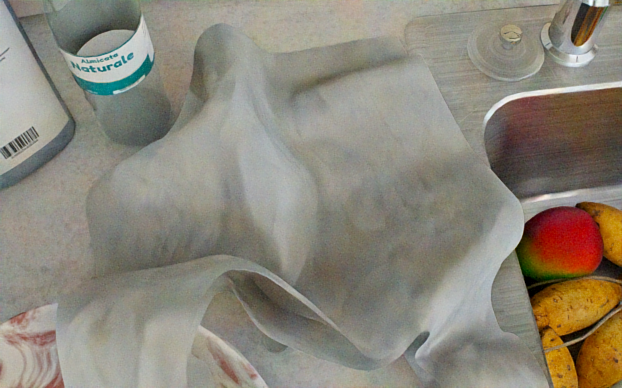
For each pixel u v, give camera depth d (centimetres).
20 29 42.5
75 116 54.0
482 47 56.3
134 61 44.9
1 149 46.9
